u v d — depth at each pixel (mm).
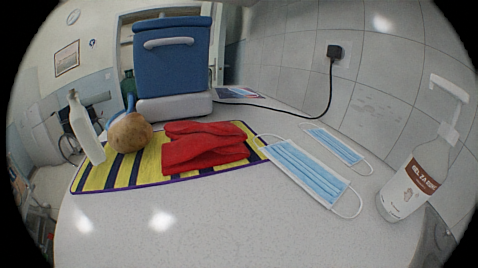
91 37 551
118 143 144
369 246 69
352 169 185
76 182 91
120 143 146
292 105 458
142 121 177
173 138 214
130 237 72
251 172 175
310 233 100
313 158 204
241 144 192
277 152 210
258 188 152
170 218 104
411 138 137
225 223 110
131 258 53
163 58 197
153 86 221
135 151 171
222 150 177
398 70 128
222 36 622
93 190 96
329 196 137
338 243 84
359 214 111
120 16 635
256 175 170
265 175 171
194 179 155
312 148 234
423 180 54
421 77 84
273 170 180
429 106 86
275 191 149
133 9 658
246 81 733
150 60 187
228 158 180
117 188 114
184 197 130
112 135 140
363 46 175
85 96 984
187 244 85
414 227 58
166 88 236
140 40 152
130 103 223
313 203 133
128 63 2273
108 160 150
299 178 164
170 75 225
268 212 124
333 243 86
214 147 168
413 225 62
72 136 698
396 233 67
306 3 230
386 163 199
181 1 899
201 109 294
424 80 80
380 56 151
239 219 115
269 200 137
